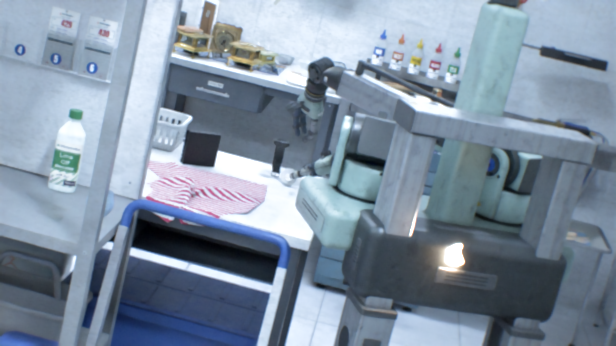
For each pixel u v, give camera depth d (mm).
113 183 3153
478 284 2633
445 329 5386
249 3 5895
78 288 2762
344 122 2772
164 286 3680
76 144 3050
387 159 2619
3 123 3169
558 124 5628
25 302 3117
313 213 2742
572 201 2625
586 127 5679
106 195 2727
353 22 5832
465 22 5745
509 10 2600
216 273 5434
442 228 2650
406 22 5791
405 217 2563
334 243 2655
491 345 2754
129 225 2964
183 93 5428
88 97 3116
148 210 2964
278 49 5919
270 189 3560
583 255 5881
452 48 5780
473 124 2528
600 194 5808
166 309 3499
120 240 2944
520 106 5784
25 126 3160
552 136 2569
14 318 3012
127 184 3147
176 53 5464
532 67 5738
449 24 5760
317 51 5889
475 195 2700
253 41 5931
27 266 3842
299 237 3163
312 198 2771
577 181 2613
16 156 3182
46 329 3004
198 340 3510
